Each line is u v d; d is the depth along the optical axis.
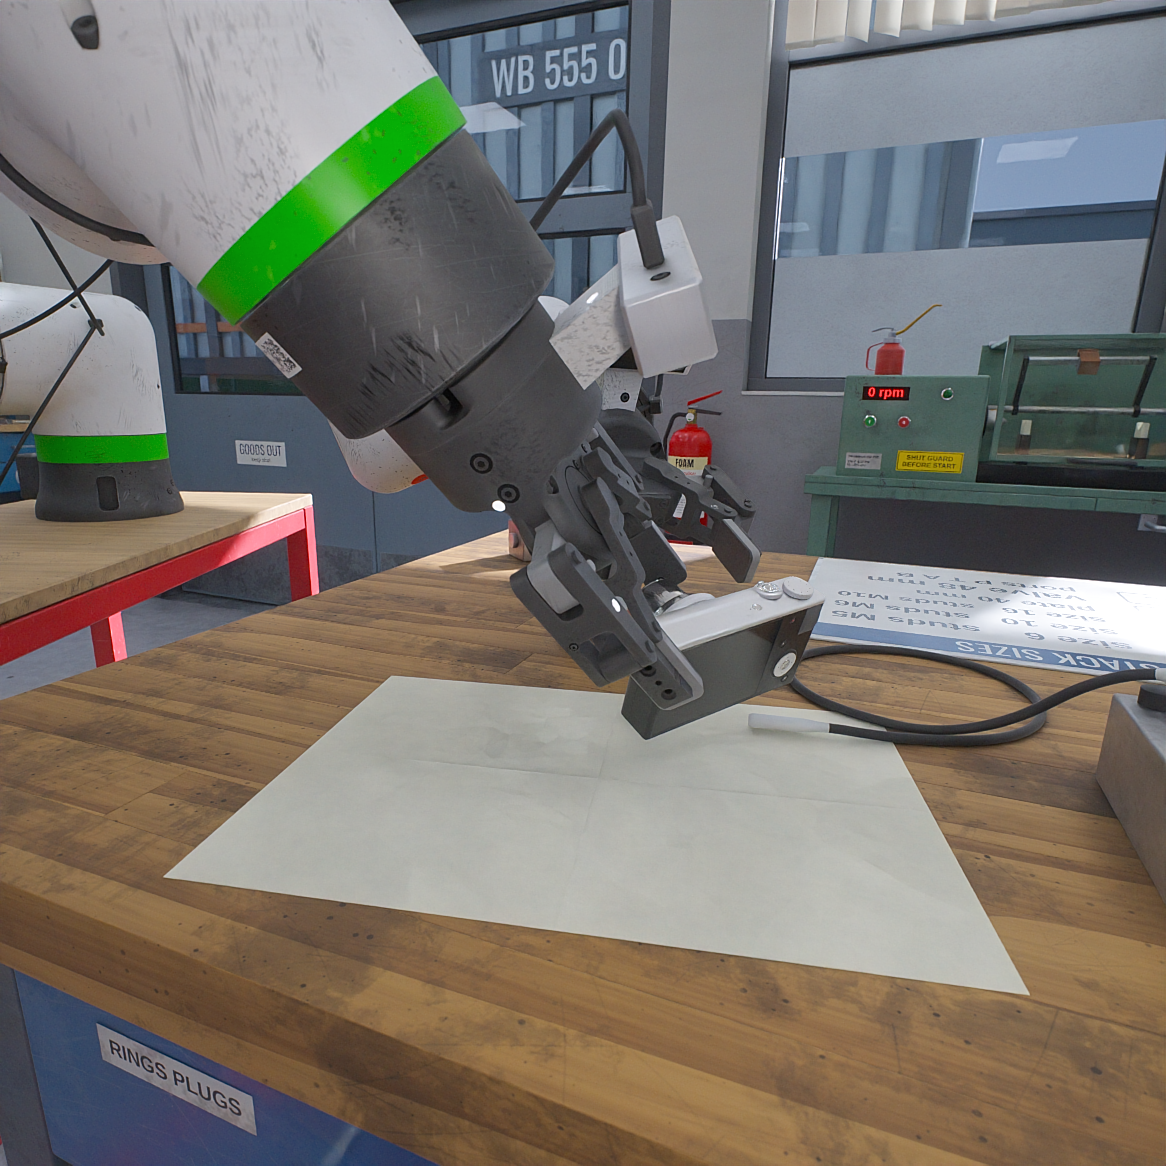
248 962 0.235
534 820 0.316
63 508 0.832
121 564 0.654
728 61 2.270
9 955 0.282
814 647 0.543
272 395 3.404
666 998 0.224
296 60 0.189
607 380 0.469
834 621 0.599
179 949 0.240
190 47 0.181
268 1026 0.230
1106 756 0.345
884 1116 0.188
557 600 0.258
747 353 2.504
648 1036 0.210
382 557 3.365
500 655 0.516
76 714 0.412
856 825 0.315
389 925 0.252
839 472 1.951
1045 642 0.555
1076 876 0.284
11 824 0.307
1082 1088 0.196
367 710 0.423
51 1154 0.397
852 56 2.244
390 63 0.205
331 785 0.341
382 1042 0.211
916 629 0.582
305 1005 0.220
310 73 0.191
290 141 0.194
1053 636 0.569
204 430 3.604
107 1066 0.332
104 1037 0.327
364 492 3.323
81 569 0.617
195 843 0.296
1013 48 2.101
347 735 0.391
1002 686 0.474
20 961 0.280
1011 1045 0.209
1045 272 2.191
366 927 0.251
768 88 2.334
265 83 0.188
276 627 0.570
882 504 2.391
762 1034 0.211
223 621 3.441
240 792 0.335
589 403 0.271
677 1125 0.184
